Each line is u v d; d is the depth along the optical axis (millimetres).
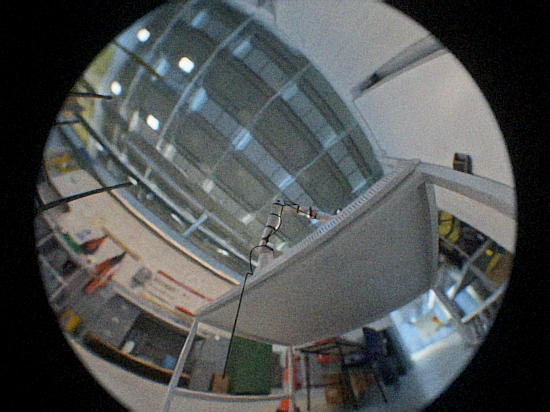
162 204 5524
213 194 8403
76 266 1018
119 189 2377
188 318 2121
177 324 1533
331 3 347
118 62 2998
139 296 1698
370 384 1202
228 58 4360
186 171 7577
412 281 665
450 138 475
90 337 694
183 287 2471
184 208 8905
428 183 302
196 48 4024
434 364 798
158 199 5416
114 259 1615
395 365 1617
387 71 586
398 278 626
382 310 879
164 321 1442
